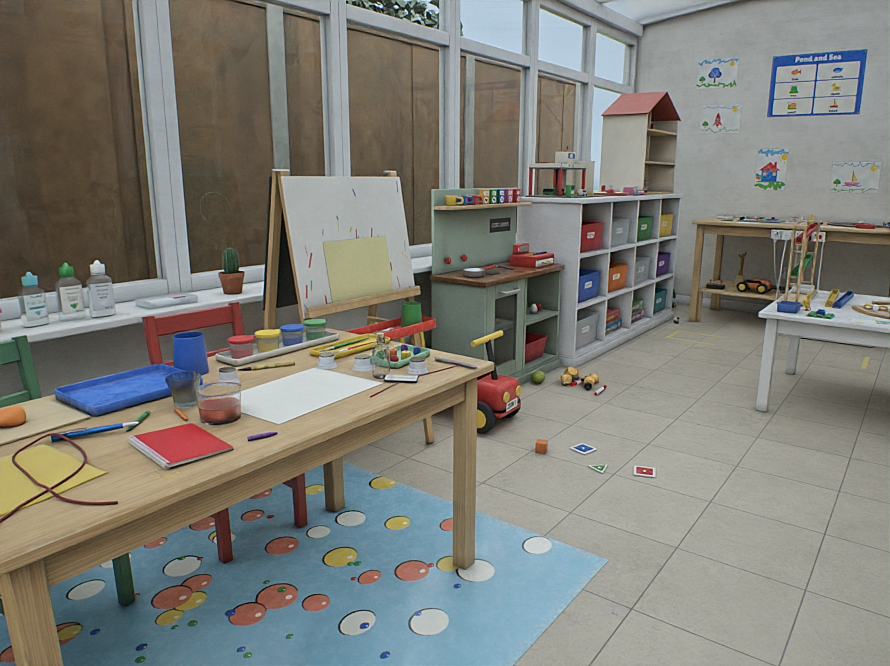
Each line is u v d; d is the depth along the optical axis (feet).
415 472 7.404
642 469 7.448
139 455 3.448
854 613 4.968
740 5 15.138
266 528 6.190
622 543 5.970
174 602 5.085
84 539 2.744
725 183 16.114
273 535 6.070
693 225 16.783
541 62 13.101
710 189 16.358
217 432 3.770
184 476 3.212
